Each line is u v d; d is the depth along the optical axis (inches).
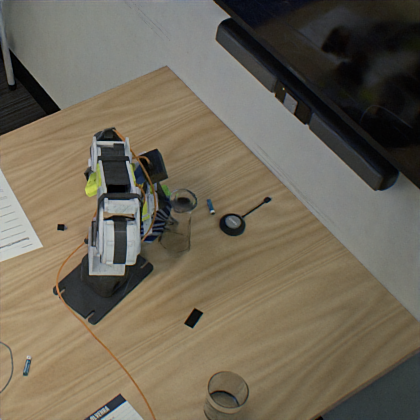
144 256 88.93
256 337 83.59
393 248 84.87
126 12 110.13
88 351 81.98
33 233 90.14
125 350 82.20
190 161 97.08
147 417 78.10
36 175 94.98
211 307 85.48
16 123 139.31
